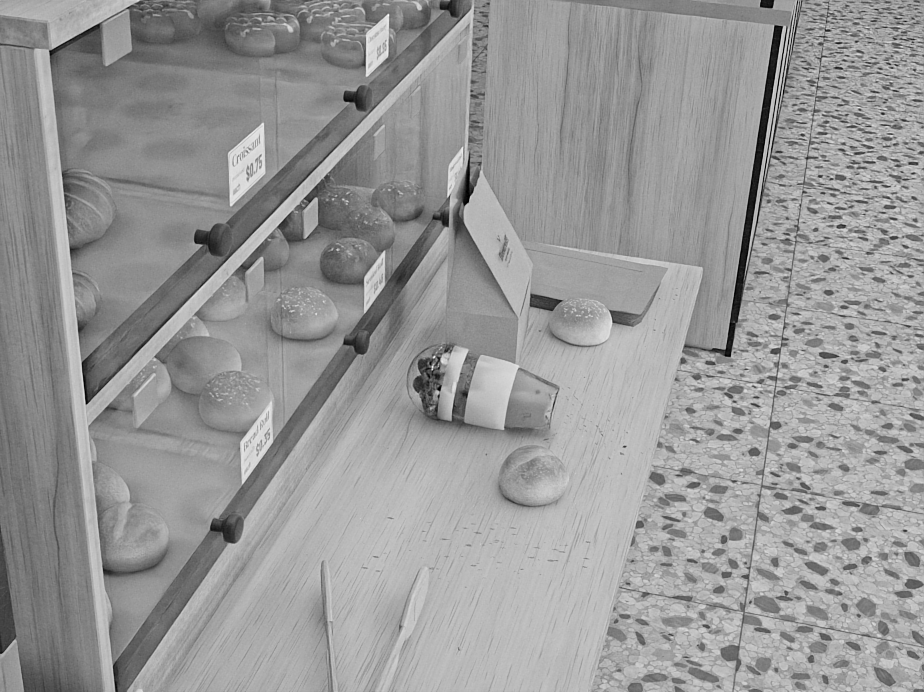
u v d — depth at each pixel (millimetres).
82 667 1208
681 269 2211
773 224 4369
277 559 1533
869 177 4746
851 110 5337
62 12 947
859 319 3832
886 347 3699
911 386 3525
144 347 1184
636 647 2629
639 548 2896
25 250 1020
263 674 1375
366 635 1431
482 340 1869
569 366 1928
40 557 1160
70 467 1106
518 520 1613
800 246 4234
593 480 1690
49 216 1000
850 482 3139
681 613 2720
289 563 1527
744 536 2947
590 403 1845
